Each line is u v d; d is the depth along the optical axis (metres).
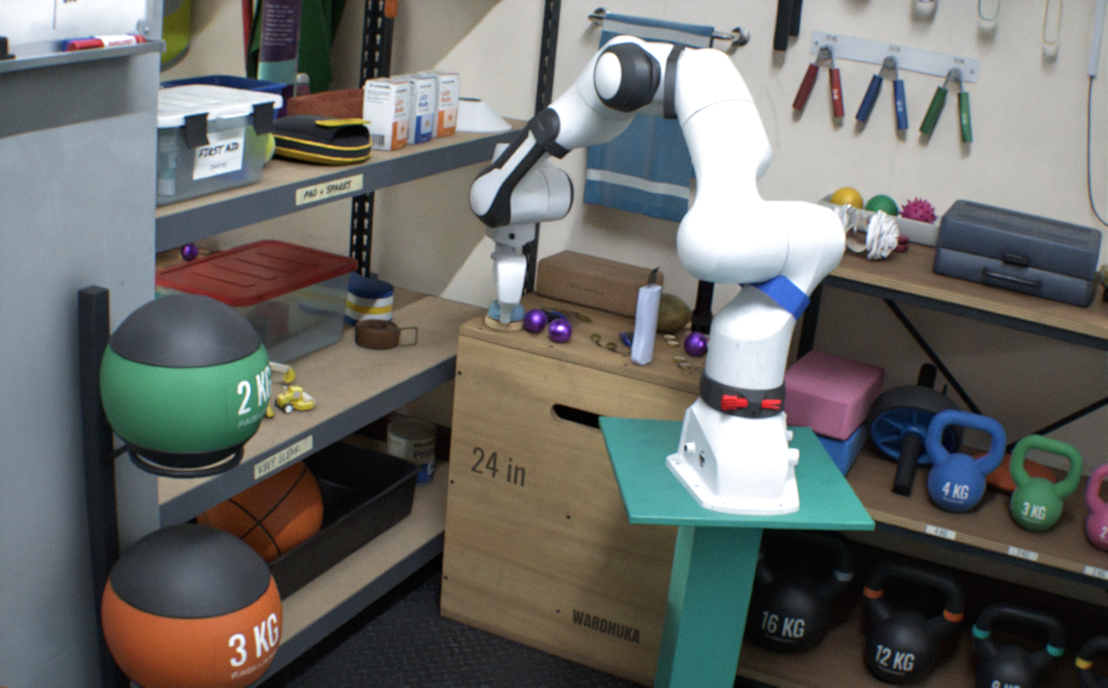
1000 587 2.431
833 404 2.123
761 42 2.400
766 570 2.310
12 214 1.291
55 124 1.317
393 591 2.600
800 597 2.264
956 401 2.409
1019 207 2.257
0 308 1.305
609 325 2.411
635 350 2.201
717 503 1.687
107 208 1.427
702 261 1.643
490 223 2.140
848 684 2.221
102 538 1.479
